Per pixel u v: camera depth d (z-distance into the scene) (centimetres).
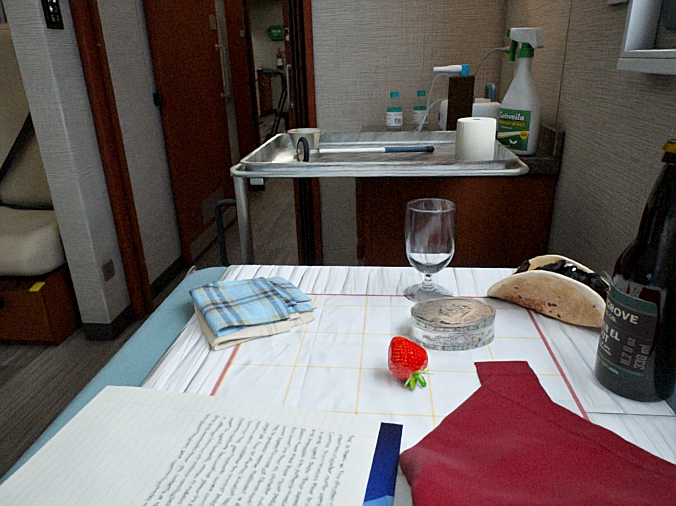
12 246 192.2
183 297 68.7
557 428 41.5
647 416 43.4
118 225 212.0
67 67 180.8
